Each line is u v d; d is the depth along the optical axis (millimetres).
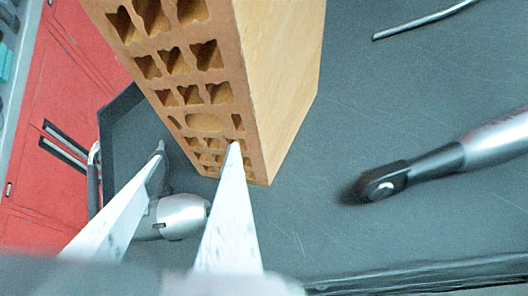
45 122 960
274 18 148
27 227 1061
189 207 297
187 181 372
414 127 219
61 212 1158
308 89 243
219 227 78
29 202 1024
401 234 220
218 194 91
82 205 1233
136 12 145
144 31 155
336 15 263
